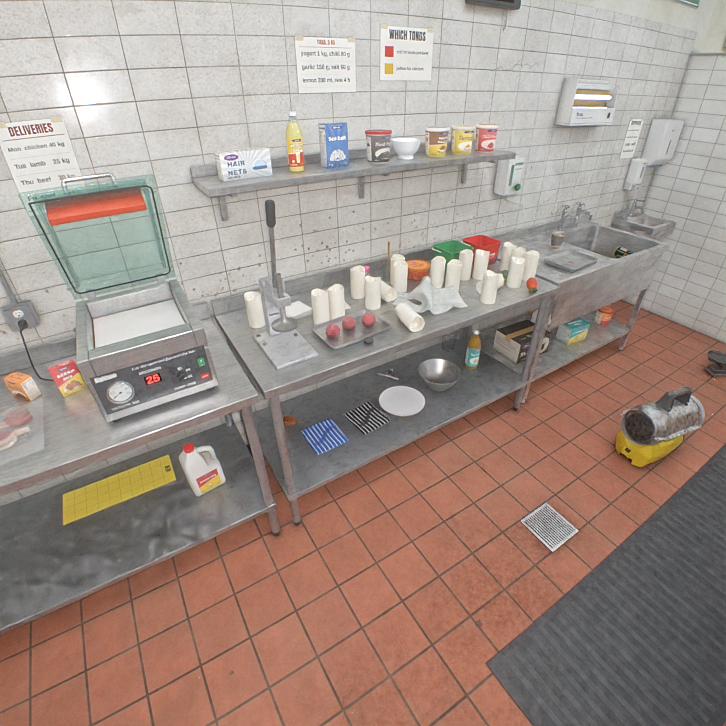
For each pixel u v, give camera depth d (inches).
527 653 59.31
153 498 72.22
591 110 96.88
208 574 70.43
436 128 72.73
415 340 68.49
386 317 74.34
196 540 65.43
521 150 96.79
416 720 53.01
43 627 62.28
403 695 55.49
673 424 82.64
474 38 75.96
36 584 58.74
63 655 59.03
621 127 112.83
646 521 77.25
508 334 109.71
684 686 54.38
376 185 80.89
